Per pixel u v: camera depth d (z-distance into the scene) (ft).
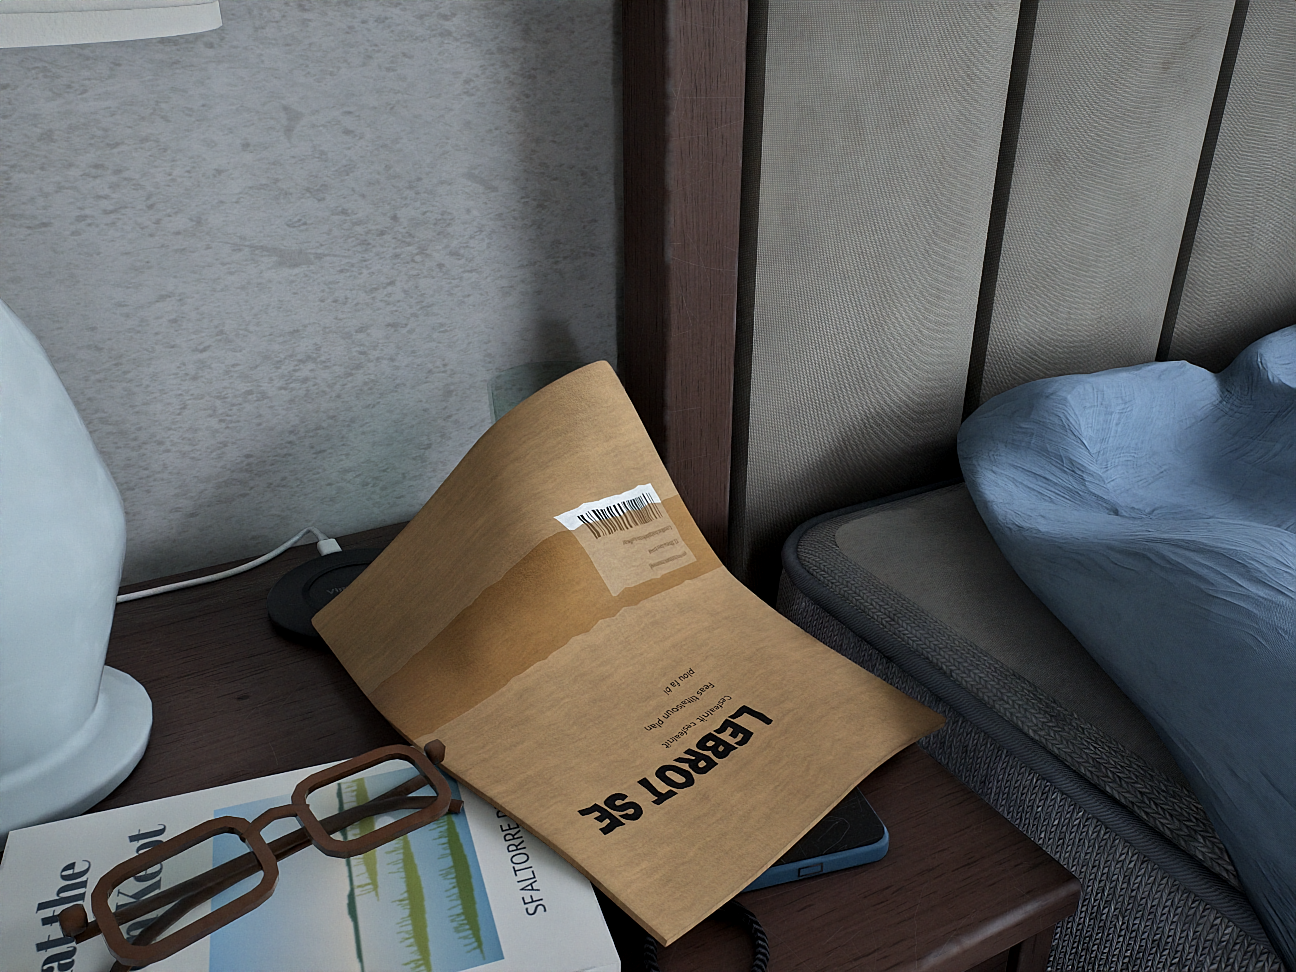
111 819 1.413
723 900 1.314
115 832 1.392
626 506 1.905
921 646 2.078
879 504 2.640
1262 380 2.749
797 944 1.315
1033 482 2.325
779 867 1.386
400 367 2.281
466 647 1.661
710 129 2.133
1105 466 2.480
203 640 1.903
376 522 2.391
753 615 1.898
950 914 1.357
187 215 1.977
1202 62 2.673
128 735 1.599
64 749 1.533
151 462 2.112
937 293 2.537
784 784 1.503
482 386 2.389
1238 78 2.785
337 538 2.237
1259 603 1.575
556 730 1.554
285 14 1.930
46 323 1.935
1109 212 2.701
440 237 2.216
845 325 2.435
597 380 2.005
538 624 1.679
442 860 1.344
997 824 1.497
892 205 2.365
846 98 2.209
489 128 2.179
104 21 1.038
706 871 1.351
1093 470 2.334
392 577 1.855
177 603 2.013
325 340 2.183
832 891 1.389
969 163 2.440
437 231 2.208
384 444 2.330
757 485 2.528
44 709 1.458
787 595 2.396
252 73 1.940
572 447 1.914
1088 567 1.795
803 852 1.404
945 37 2.266
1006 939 1.362
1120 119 2.597
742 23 2.080
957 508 2.528
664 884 1.320
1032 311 2.723
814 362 2.439
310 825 1.305
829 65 2.166
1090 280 2.765
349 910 1.275
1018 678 1.949
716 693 1.675
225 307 2.068
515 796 1.422
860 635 2.165
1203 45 2.650
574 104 2.245
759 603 1.941
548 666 1.645
